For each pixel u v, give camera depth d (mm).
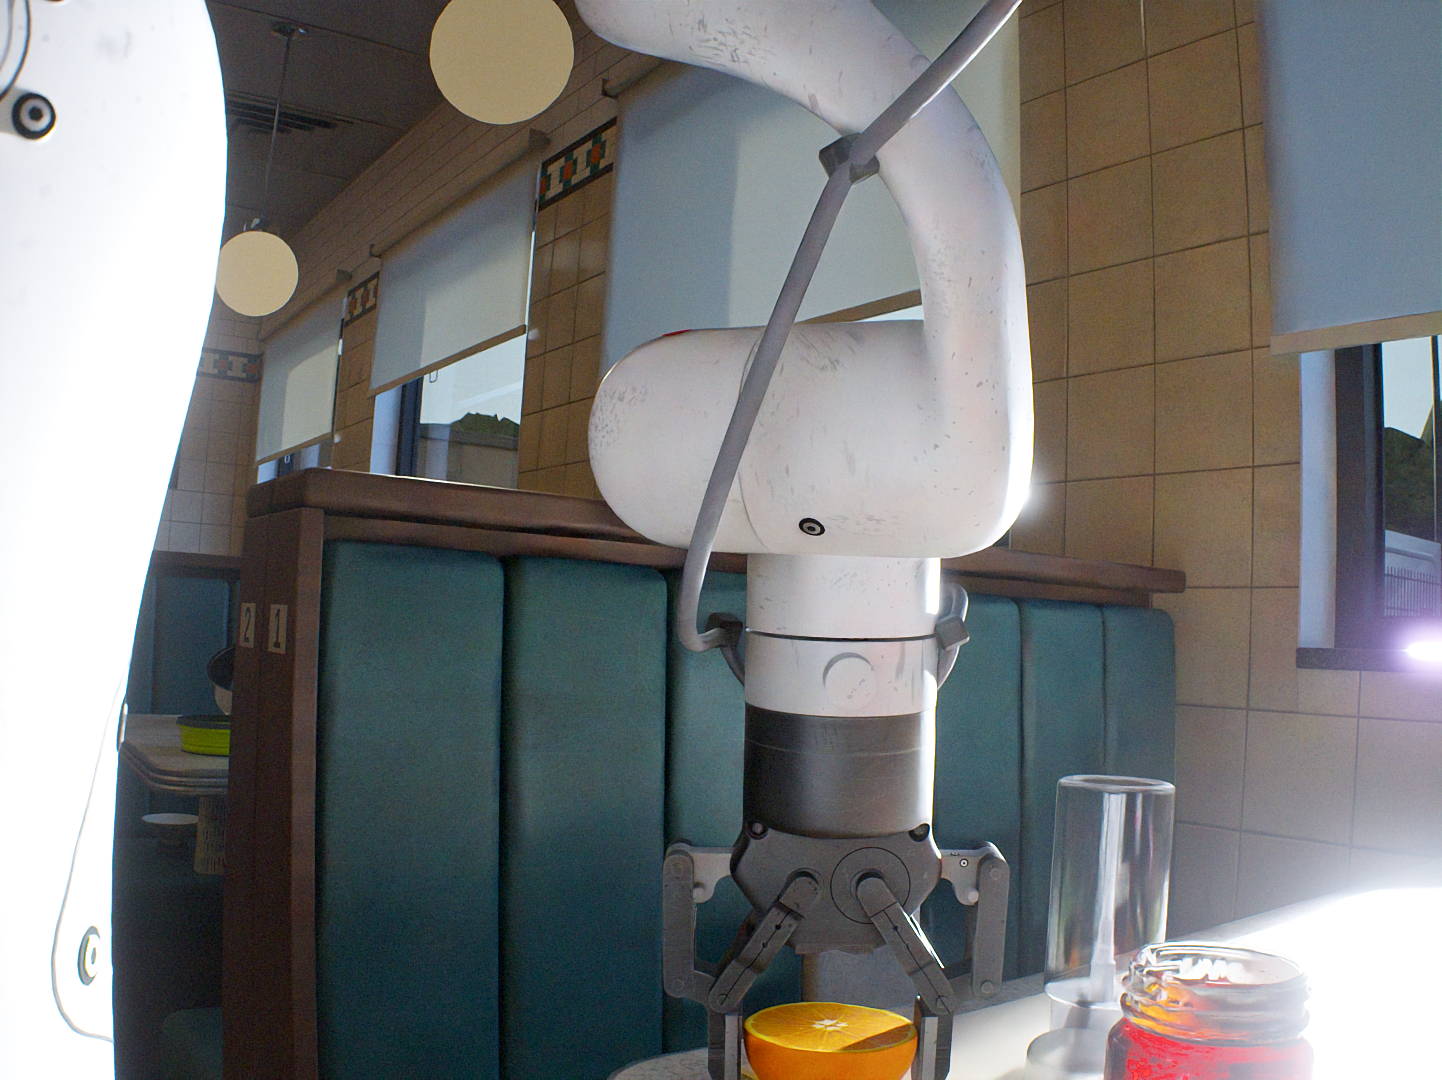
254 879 902
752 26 305
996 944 461
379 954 856
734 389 362
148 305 117
